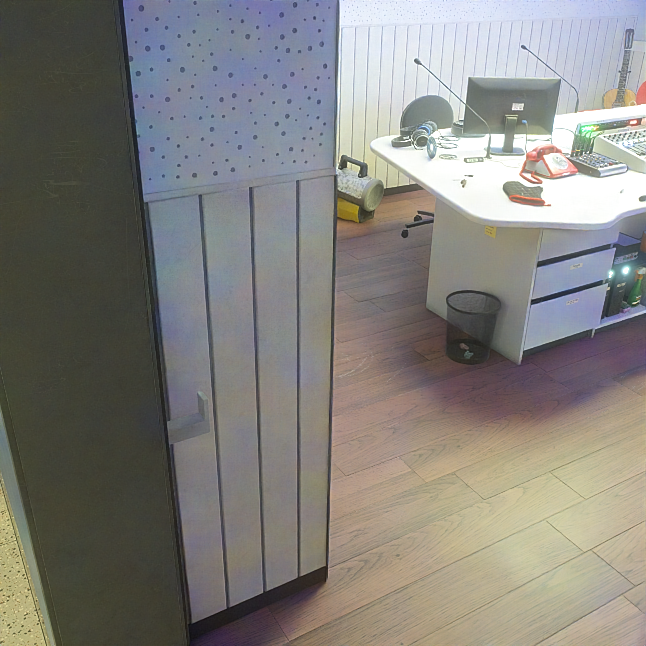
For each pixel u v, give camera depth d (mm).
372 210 5232
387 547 2368
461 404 3136
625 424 3019
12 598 2157
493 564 2309
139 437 1108
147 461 1134
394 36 5305
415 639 2050
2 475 2457
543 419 3043
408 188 5952
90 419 1051
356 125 5444
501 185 3483
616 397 3206
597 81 6582
